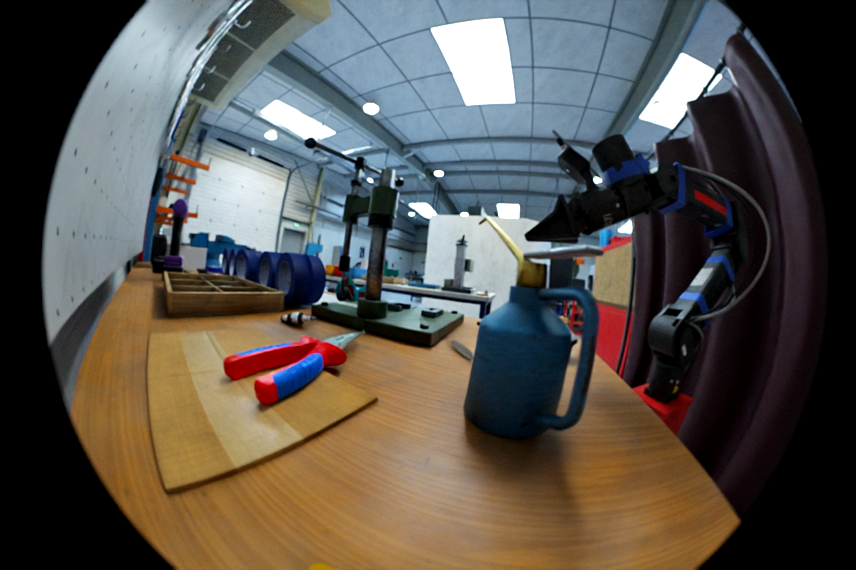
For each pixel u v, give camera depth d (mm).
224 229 4697
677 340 189
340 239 9894
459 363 270
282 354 176
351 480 77
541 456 102
